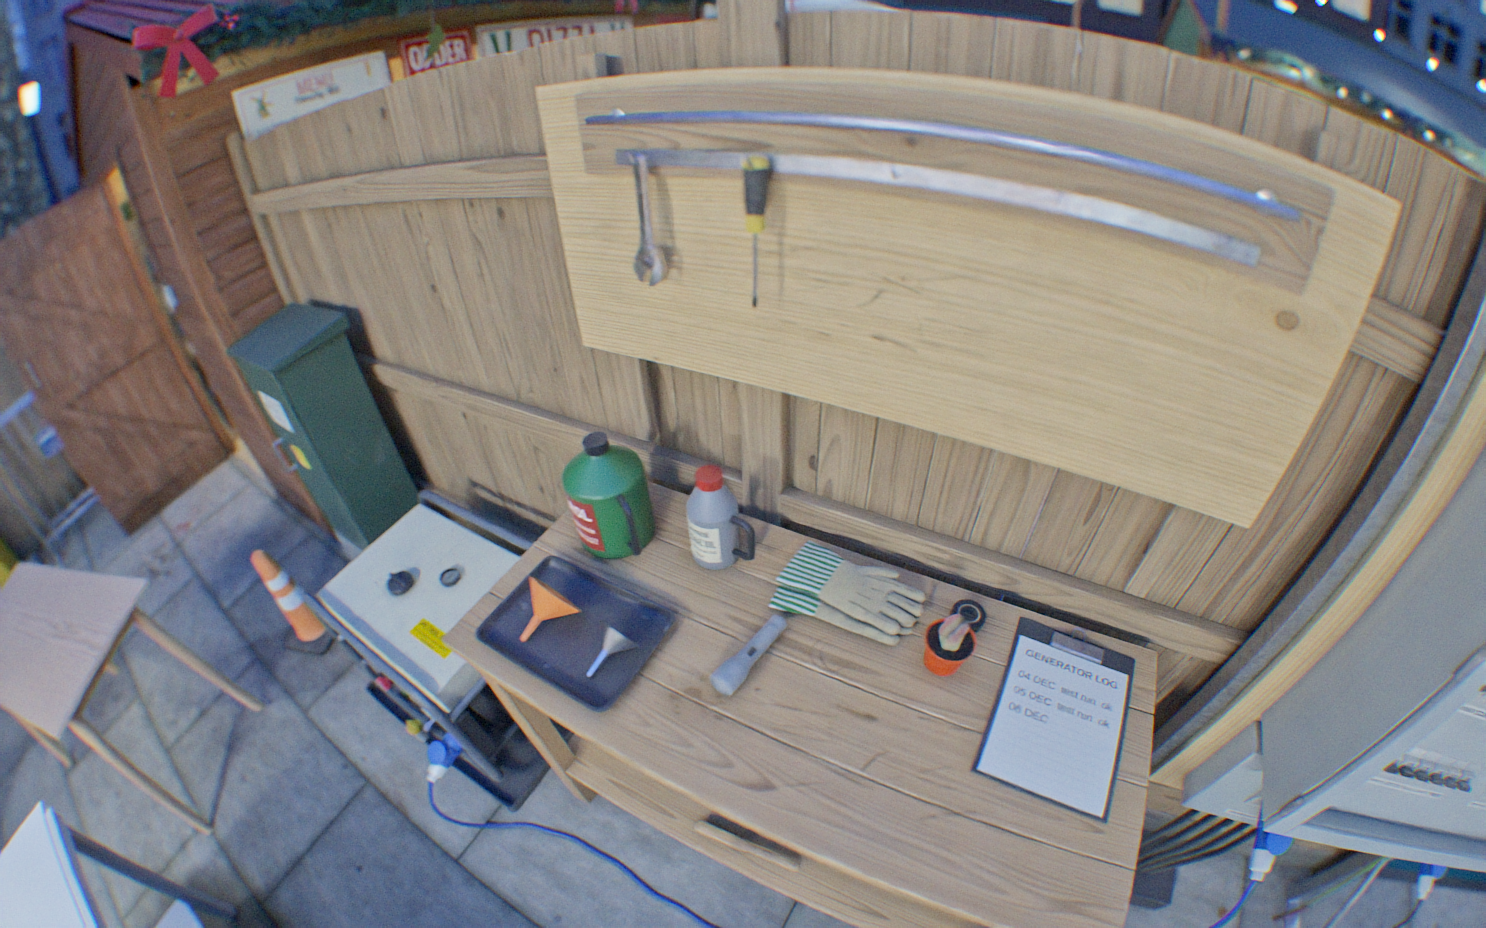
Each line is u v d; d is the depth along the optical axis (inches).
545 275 45.97
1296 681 25.35
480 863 55.36
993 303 26.88
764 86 24.82
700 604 40.38
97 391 85.84
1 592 48.01
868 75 22.88
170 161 51.40
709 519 39.23
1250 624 31.30
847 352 33.16
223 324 67.52
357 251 58.42
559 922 50.61
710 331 37.26
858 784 29.80
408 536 65.46
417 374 66.40
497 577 60.05
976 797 28.32
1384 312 16.36
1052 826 26.25
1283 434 21.61
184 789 57.41
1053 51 20.27
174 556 94.85
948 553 41.01
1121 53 18.61
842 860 26.57
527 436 62.80
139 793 55.15
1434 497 15.41
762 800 29.54
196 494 111.08
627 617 39.66
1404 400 18.17
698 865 55.58
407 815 59.28
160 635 53.82
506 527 78.70
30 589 48.91
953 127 20.95
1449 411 13.74
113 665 70.49
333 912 48.62
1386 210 13.13
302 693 71.99
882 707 33.38
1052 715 31.32
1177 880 45.61
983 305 27.23
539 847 57.19
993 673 34.29
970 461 36.94
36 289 65.86
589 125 29.24
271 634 80.22
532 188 39.12
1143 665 33.01
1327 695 21.56
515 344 53.80
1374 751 15.73
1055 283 24.56
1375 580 19.41
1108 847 24.61
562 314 47.89
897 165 24.24
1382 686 16.89
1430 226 13.14
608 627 35.73
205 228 60.18
